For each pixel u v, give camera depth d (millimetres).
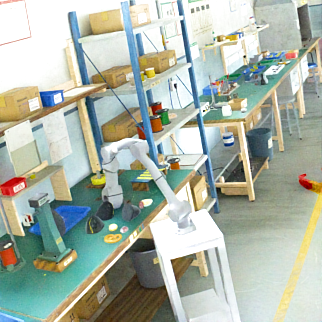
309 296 2624
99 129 3270
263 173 4632
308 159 4797
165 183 2257
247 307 2612
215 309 2265
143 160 2260
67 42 2963
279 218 3673
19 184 2294
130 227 2247
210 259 2460
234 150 4852
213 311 2250
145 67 3468
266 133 5062
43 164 2633
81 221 2367
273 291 2735
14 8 2579
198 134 4839
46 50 2777
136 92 3001
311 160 4756
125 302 2594
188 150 4581
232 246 3354
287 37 6951
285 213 3739
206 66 5222
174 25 4574
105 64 3431
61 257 1910
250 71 5389
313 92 7448
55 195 2685
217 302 2324
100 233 2212
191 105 4221
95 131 3152
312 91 7520
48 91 2613
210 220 2328
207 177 4247
